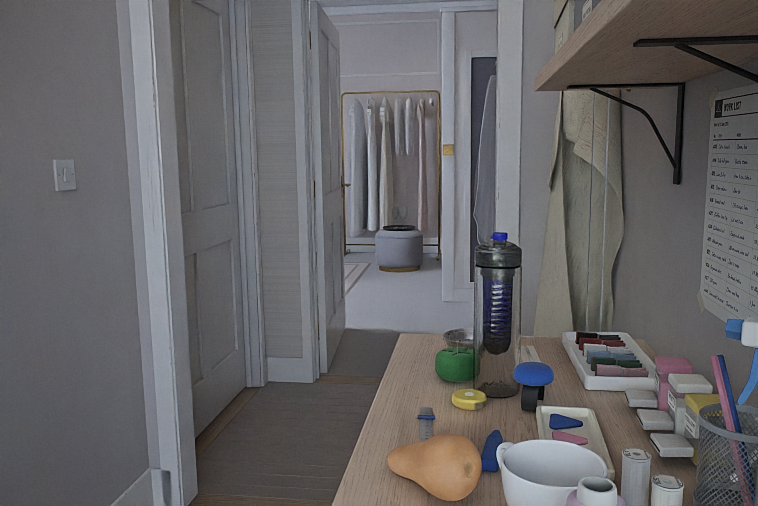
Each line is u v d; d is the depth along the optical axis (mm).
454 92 5195
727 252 847
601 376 990
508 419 892
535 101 1970
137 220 2199
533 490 584
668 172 1116
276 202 3489
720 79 882
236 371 3406
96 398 2005
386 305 5351
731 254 834
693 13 483
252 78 3341
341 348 4217
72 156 1876
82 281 1929
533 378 907
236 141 3353
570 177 1669
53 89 1789
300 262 3507
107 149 2054
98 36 2001
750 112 780
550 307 1614
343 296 4575
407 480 732
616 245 1487
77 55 1896
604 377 987
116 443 2119
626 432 847
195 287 2930
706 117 934
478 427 868
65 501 1856
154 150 2139
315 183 3572
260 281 3490
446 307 5258
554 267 1599
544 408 893
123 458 2163
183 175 2801
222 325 3248
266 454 2766
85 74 1936
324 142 3773
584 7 800
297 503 2381
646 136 1261
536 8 1930
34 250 1717
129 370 2196
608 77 934
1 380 1601
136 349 2240
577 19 858
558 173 1580
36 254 1725
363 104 7833
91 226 1972
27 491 1698
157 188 2158
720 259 871
